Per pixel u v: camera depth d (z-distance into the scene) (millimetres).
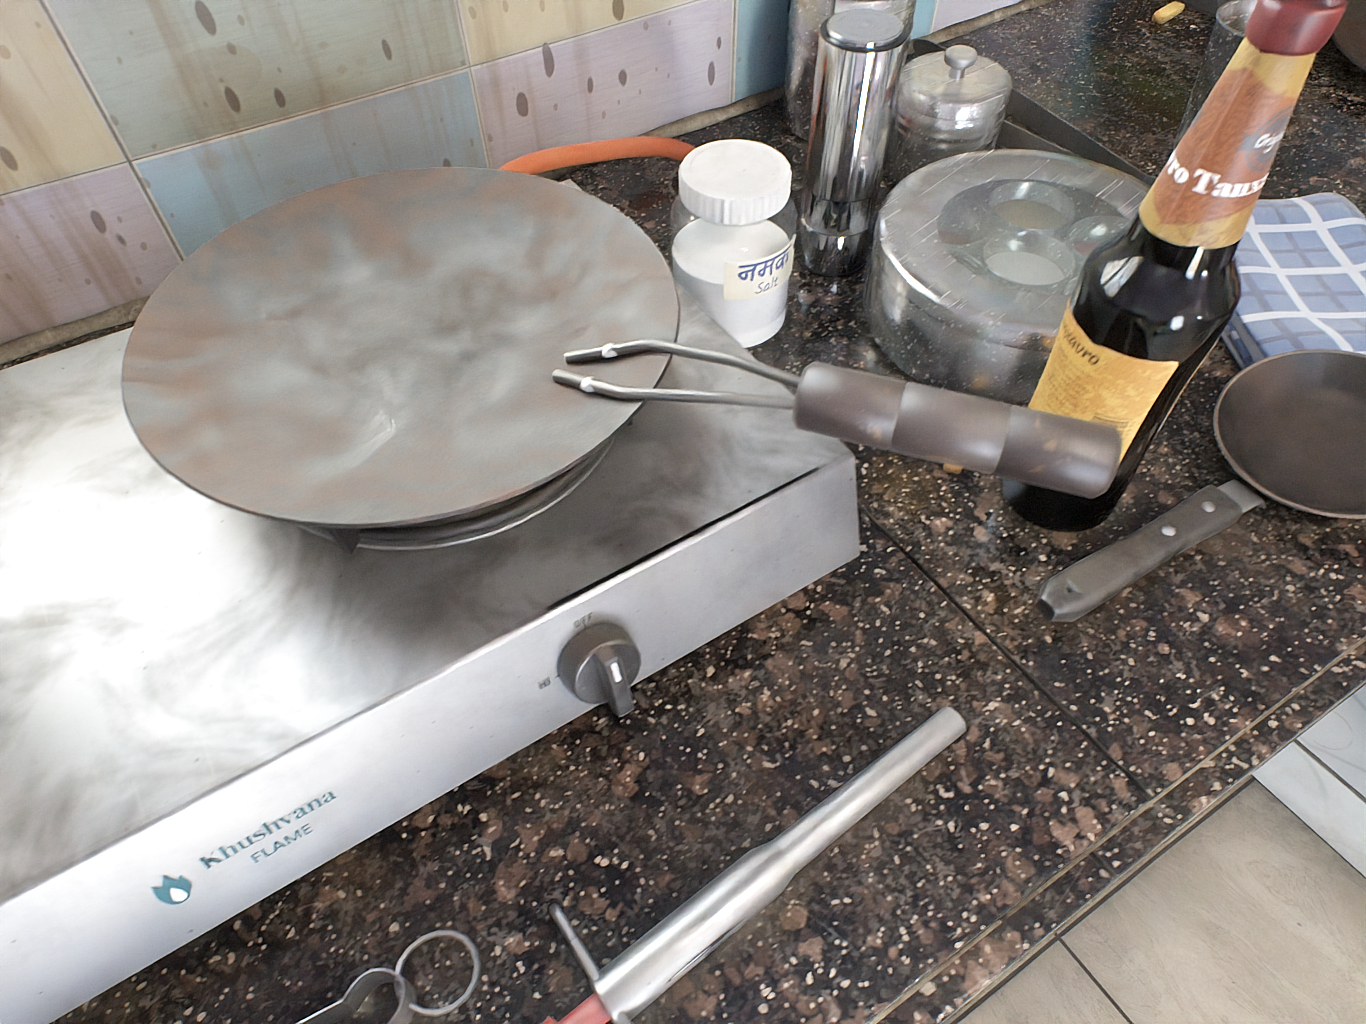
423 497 362
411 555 407
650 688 467
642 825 423
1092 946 1187
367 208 490
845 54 553
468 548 409
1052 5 950
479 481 367
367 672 370
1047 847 416
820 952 389
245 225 471
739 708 459
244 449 384
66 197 587
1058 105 826
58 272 613
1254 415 569
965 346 558
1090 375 437
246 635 382
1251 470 551
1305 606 495
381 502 360
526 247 477
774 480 433
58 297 624
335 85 629
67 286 622
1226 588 502
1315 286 639
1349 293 634
